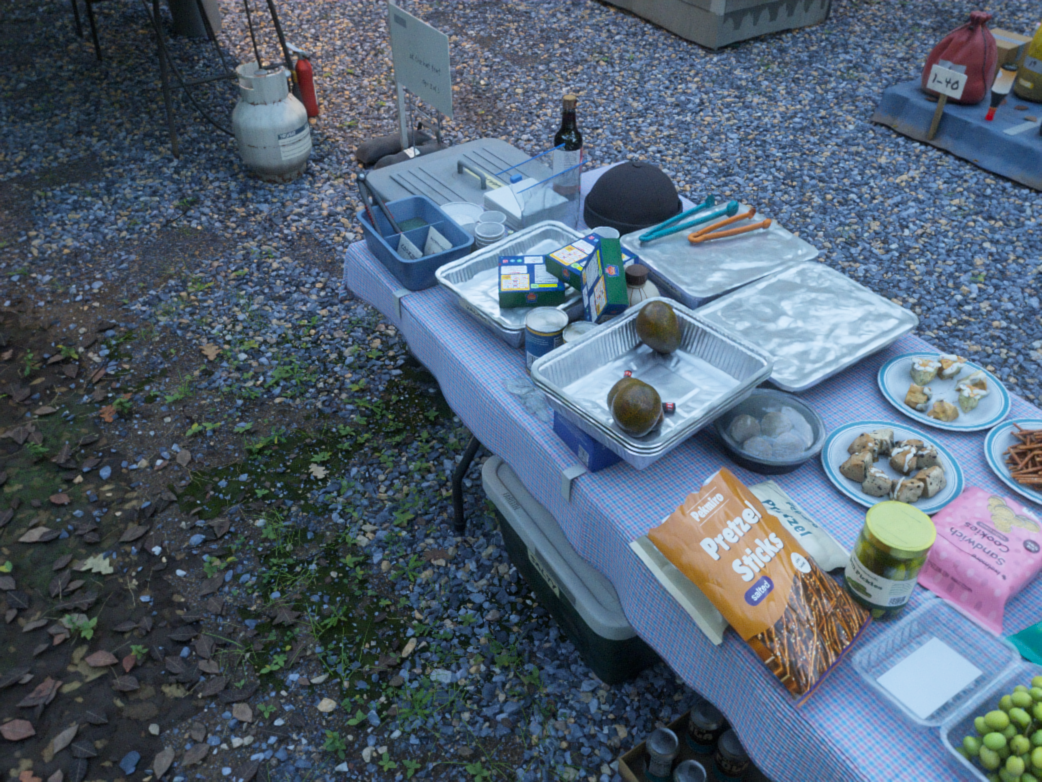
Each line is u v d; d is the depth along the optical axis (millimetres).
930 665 1163
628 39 5217
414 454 2553
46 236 3502
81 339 2988
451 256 1837
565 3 5774
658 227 1888
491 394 1603
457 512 2277
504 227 2054
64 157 4043
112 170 3937
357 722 1905
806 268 1771
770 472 1425
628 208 1961
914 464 1403
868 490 1392
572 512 1465
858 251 3397
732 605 1126
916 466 1428
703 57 4992
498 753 1862
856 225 3549
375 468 2508
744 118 4357
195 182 3848
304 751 1868
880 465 1449
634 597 1364
